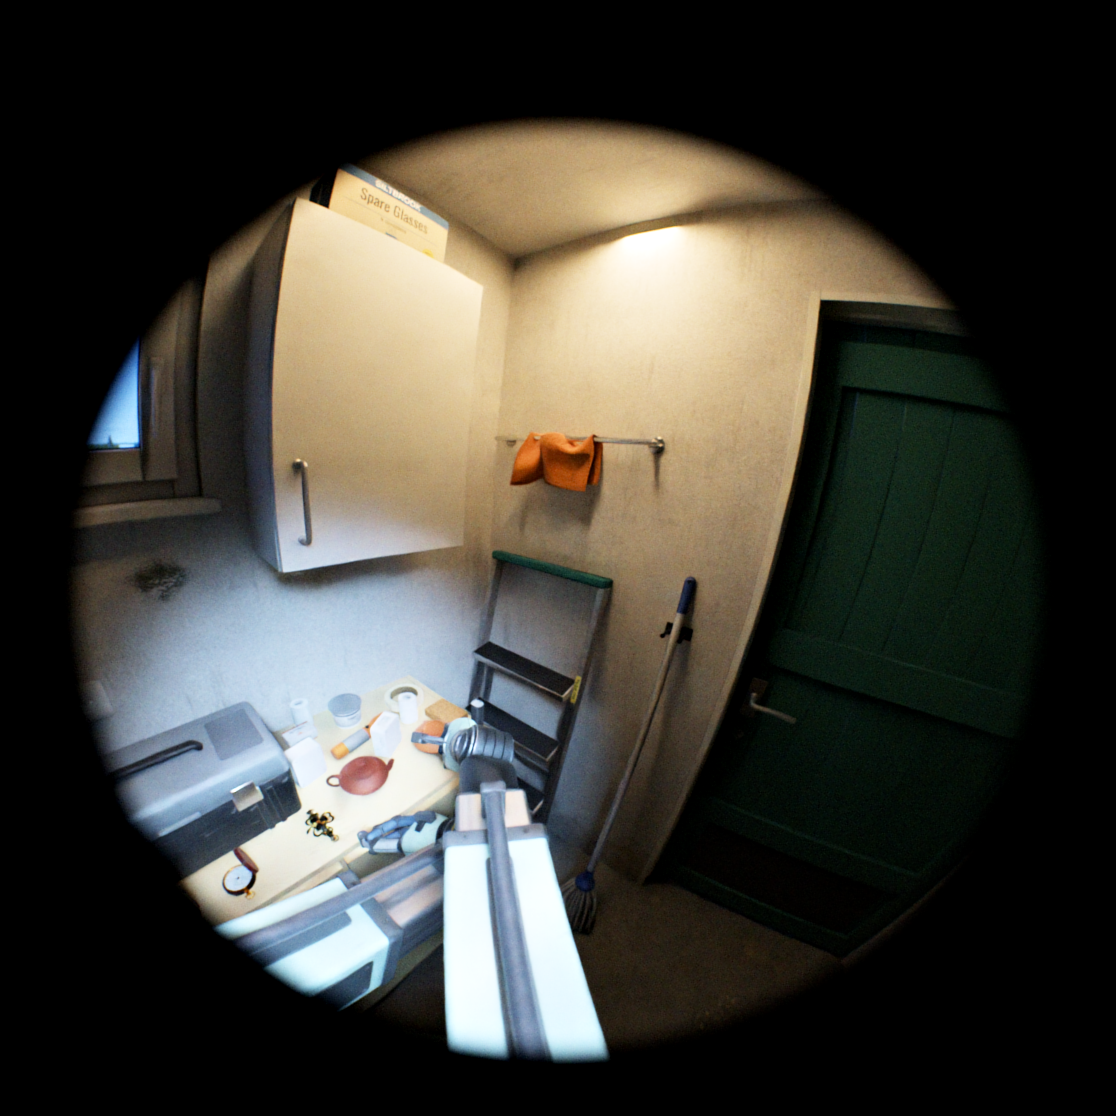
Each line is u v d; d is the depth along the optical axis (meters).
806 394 0.603
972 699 0.566
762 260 0.566
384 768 0.647
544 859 0.238
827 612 0.752
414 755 0.742
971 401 0.470
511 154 0.476
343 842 0.507
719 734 0.958
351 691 0.894
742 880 1.010
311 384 0.442
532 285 0.886
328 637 0.803
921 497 0.587
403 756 0.734
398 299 0.496
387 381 0.540
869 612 0.696
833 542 0.715
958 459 0.525
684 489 0.802
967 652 0.576
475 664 1.202
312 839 0.496
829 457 0.668
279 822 0.505
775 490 0.689
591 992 0.784
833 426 0.647
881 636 0.688
